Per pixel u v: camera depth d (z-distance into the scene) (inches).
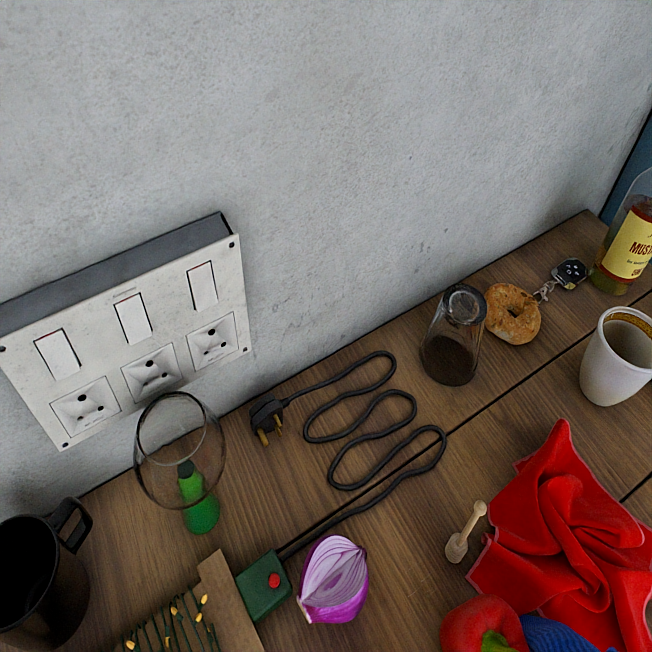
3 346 14.12
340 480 23.21
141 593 20.40
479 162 24.11
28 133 12.58
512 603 19.94
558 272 30.20
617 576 19.30
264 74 15.18
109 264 15.80
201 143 15.42
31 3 11.04
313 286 22.85
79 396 17.16
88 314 15.09
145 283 15.58
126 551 21.29
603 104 27.20
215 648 18.81
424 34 17.59
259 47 14.57
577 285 30.16
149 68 13.24
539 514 20.96
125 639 19.47
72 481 21.79
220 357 19.79
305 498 22.71
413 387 26.03
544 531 20.74
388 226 23.21
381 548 21.56
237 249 16.85
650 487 23.24
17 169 12.94
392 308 27.97
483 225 27.97
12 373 14.85
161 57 13.24
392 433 24.57
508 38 20.02
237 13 13.63
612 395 24.09
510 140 24.42
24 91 11.98
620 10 22.95
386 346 27.43
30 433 18.74
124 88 13.20
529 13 19.82
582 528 20.94
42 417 16.56
